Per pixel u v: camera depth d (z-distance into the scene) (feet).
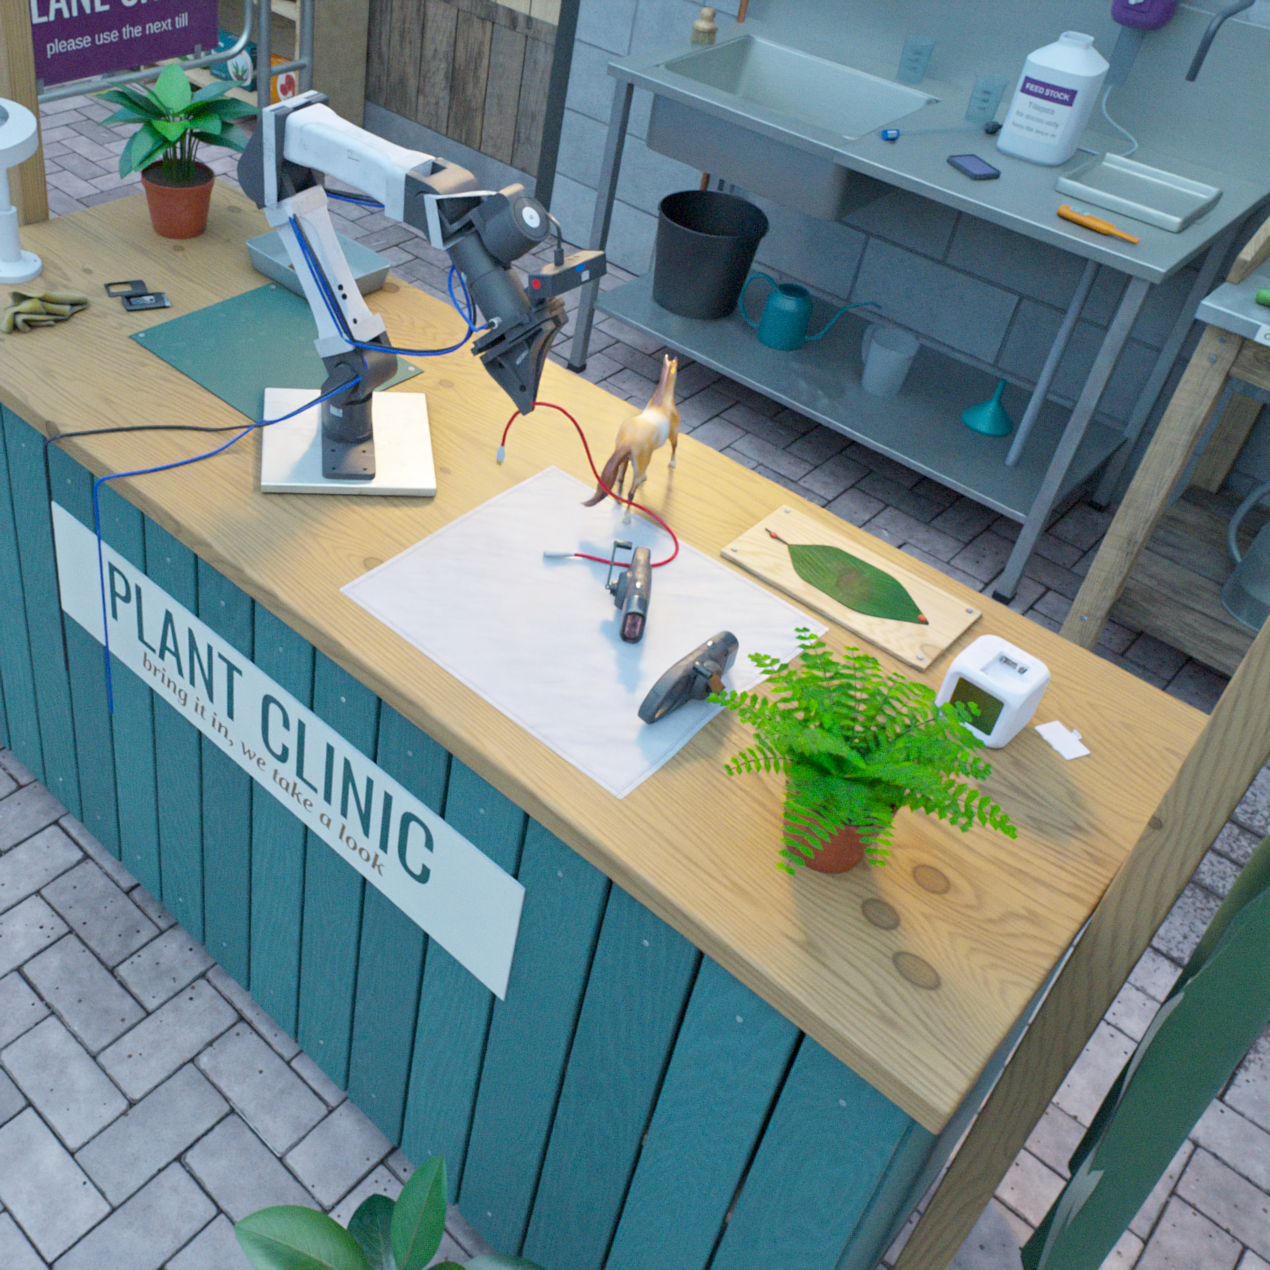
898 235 12.112
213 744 6.197
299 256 5.584
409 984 5.746
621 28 13.315
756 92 11.993
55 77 12.419
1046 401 11.487
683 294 12.017
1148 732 5.021
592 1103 5.089
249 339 6.681
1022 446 10.530
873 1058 3.870
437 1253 6.290
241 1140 6.621
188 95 7.289
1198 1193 6.859
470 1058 5.615
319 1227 4.952
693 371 12.852
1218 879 8.466
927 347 12.073
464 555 5.491
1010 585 10.340
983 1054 3.906
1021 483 10.465
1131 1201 4.270
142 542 5.942
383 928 5.722
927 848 4.487
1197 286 10.353
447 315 7.068
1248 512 10.631
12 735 8.016
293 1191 6.452
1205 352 8.450
